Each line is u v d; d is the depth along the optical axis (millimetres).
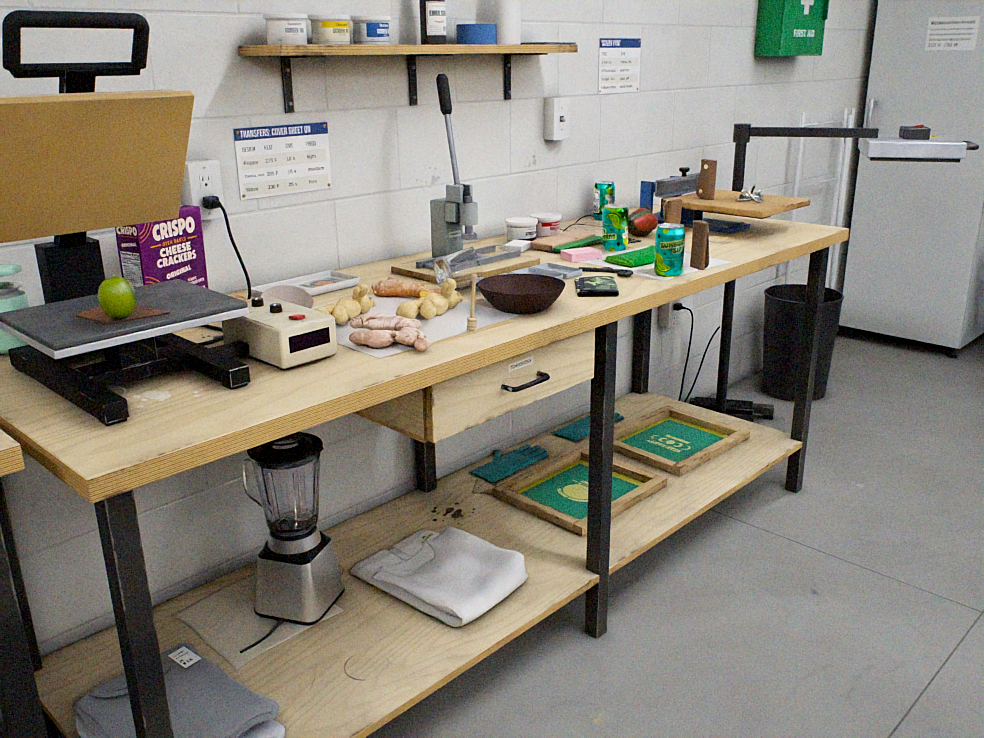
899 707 1914
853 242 4203
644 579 2388
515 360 1668
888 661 2058
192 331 1675
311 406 1316
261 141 1928
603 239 2310
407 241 2294
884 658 2068
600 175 2810
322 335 1485
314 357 1484
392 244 2260
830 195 4060
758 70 3359
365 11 2047
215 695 1631
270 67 1906
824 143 3897
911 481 2914
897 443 3197
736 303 3645
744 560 2472
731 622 2204
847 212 4238
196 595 2023
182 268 1717
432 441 1558
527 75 2474
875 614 2230
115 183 1375
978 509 2733
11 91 1559
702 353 3535
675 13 2903
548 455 2691
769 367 3615
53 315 1342
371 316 1623
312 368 1470
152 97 1319
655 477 2505
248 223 1952
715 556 2493
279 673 1765
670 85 2973
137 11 1683
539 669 2043
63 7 1589
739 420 2951
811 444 3196
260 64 1888
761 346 3898
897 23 3834
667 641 2136
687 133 3110
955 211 3858
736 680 2001
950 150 2710
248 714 1581
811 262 2615
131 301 1295
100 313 1340
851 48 3880
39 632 1817
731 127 3311
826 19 3397
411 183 2260
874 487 2877
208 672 1689
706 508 2410
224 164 1880
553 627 2192
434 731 1859
